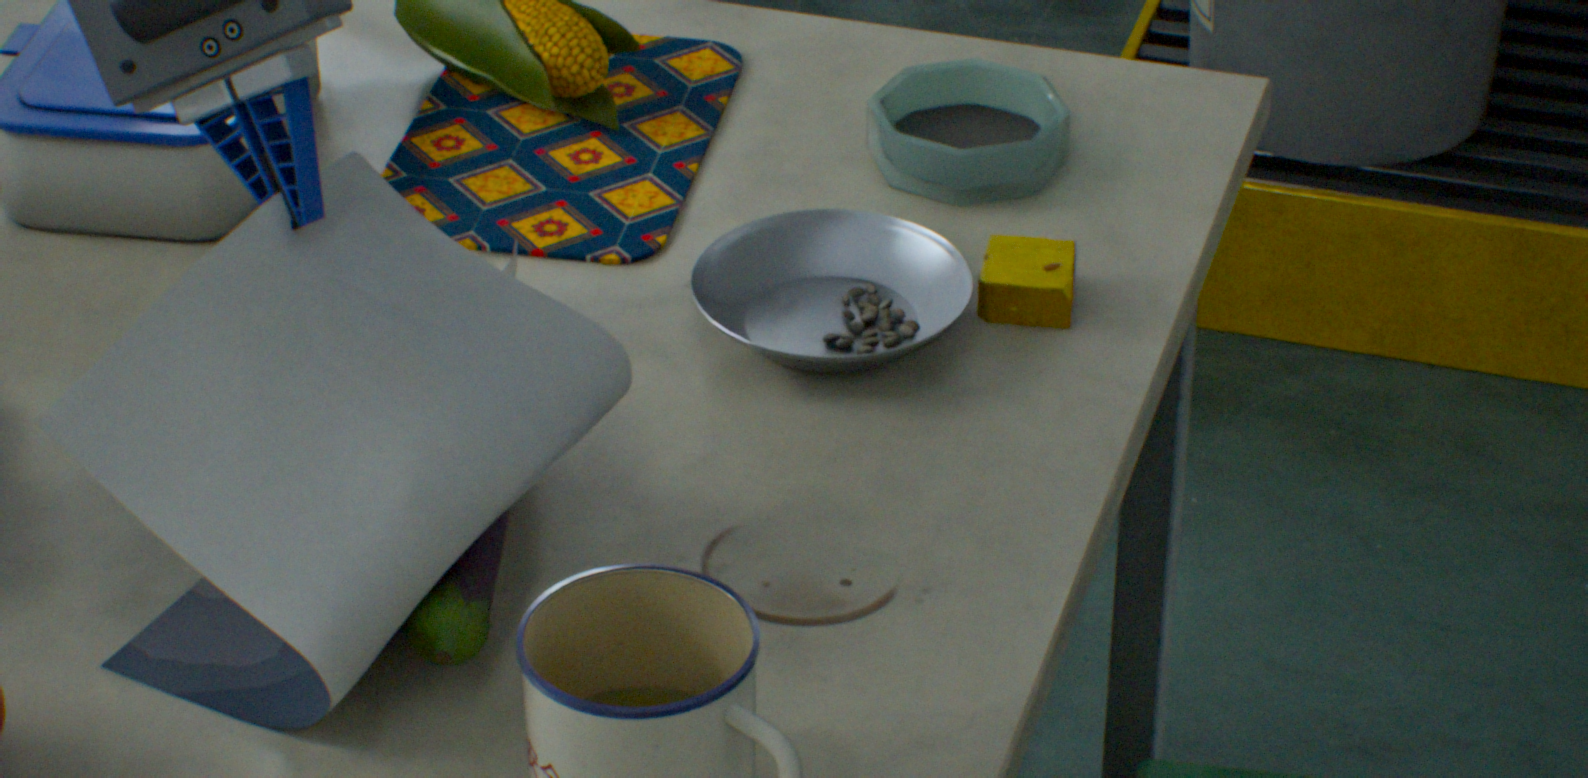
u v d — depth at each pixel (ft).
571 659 4.019
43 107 5.121
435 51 5.541
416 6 5.549
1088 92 5.602
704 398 4.820
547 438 4.319
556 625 3.972
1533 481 8.936
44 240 5.188
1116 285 5.083
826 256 5.088
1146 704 6.214
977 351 4.927
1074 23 11.173
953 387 4.845
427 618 4.187
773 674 4.283
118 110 5.105
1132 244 5.186
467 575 4.245
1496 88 9.857
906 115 5.476
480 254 5.155
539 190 5.298
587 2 5.876
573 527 4.552
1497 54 9.977
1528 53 9.959
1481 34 9.300
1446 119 9.386
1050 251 5.026
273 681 4.250
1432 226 9.177
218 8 4.167
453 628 4.186
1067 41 11.064
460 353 4.320
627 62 5.662
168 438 4.142
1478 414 9.206
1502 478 8.948
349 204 4.398
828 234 5.097
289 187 4.239
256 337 4.188
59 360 4.900
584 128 5.468
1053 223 5.239
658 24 5.806
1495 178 9.329
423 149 5.408
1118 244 5.185
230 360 4.173
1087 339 4.955
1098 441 4.730
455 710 4.220
